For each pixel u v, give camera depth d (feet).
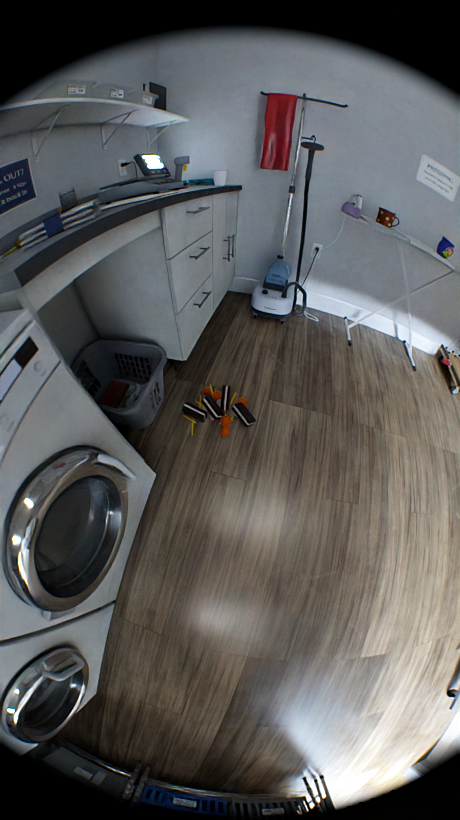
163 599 2.274
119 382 3.804
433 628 1.762
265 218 3.686
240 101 1.121
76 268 1.092
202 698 1.474
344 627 2.079
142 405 2.889
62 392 1.119
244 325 4.846
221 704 1.426
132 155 1.879
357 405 3.915
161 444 3.364
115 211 1.065
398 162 1.470
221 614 2.229
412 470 3.293
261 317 5.044
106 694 1.232
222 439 3.458
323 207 3.093
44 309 2.211
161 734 0.908
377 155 1.554
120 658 1.689
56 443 1.142
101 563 1.655
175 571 2.486
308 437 3.540
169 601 2.268
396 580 2.370
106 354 3.489
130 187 1.607
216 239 3.219
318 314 5.322
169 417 3.601
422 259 3.111
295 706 1.374
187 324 3.350
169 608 2.217
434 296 3.698
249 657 1.900
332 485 3.160
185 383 3.952
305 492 3.101
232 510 2.945
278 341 4.629
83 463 1.282
